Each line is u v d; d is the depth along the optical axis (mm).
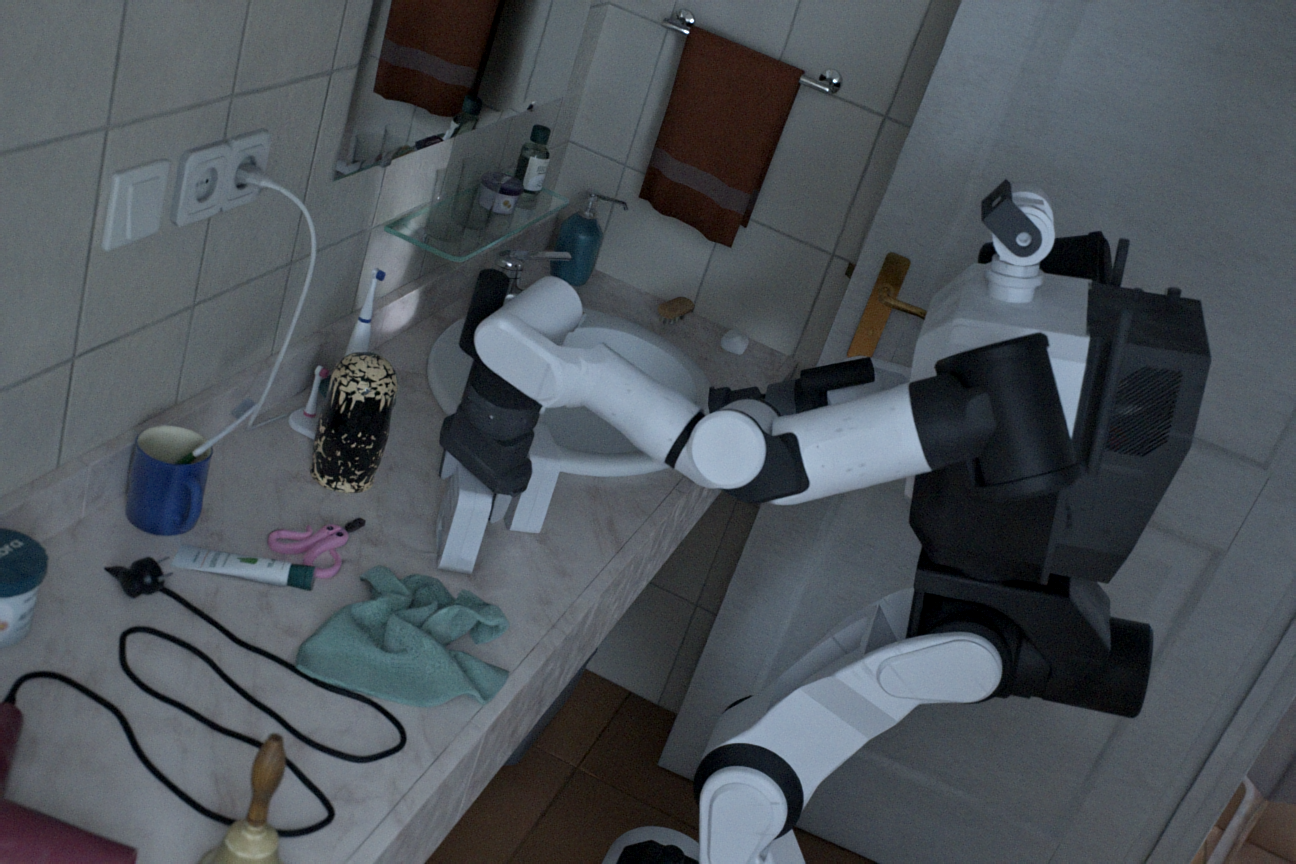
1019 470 1427
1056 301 1645
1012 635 1750
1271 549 2374
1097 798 2622
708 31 2445
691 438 1498
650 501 2056
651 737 2918
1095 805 2628
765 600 2645
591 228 2586
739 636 2686
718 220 2510
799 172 2541
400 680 1558
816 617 2636
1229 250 2223
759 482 1493
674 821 2730
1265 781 2845
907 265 2349
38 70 1293
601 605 1858
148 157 1498
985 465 1456
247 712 1456
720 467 1491
